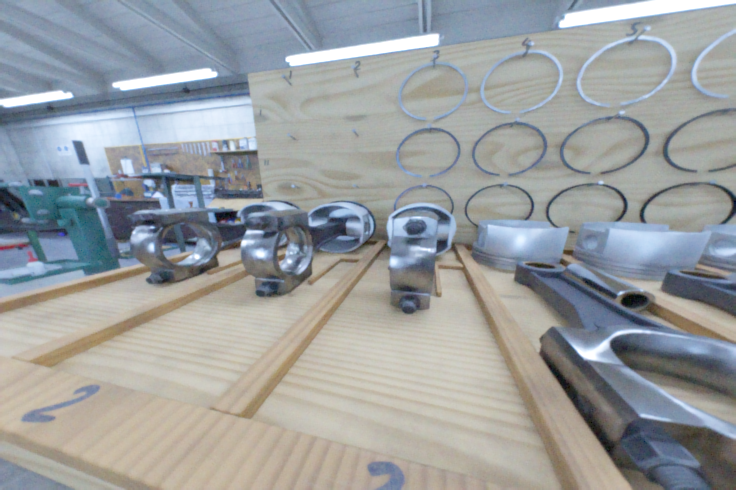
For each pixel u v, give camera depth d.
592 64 0.293
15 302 0.168
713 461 0.062
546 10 2.359
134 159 4.081
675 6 1.804
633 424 0.065
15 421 0.077
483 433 0.081
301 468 0.064
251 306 0.172
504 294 0.192
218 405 0.083
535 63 0.305
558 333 0.104
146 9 2.165
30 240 2.198
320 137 0.398
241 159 3.599
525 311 0.164
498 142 0.340
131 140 4.001
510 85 0.318
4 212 1.060
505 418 0.086
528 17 2.405
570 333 0.103
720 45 0.264
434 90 0.340
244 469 0.064
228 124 3.502
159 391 0.098
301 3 2.409
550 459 0.073
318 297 0.187
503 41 0.306
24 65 3.039
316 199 0.433
